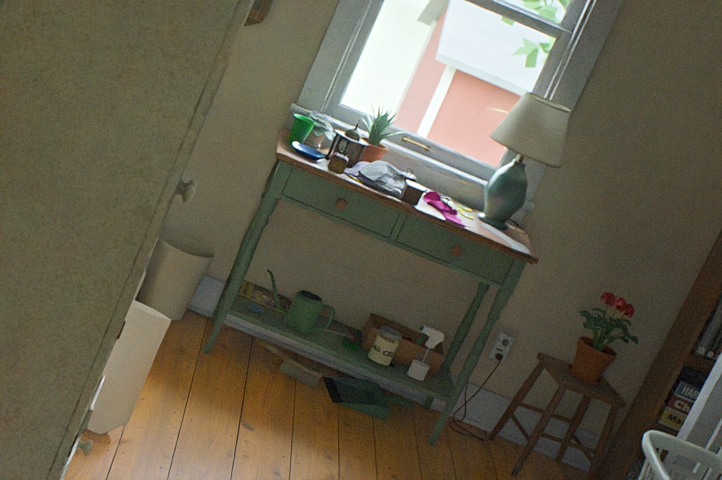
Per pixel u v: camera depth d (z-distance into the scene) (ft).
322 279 19.775
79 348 9.945
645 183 18.843
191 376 17.833
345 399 18.994
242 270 18.357
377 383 19.556
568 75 18.566
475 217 18.571
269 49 19.067
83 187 9.648
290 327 18.722
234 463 15.957
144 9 9.288
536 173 18.950
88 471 14.524
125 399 15.297
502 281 17.953
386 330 18.564
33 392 10.074
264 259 19.812
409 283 19.626
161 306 19.261
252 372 18.712
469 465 18.480
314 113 18.859
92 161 9.594
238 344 19.482
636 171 18.819
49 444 10.159
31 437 10.164
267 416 17.534
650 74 18.473
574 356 19.575
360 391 19.479
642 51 18.412
